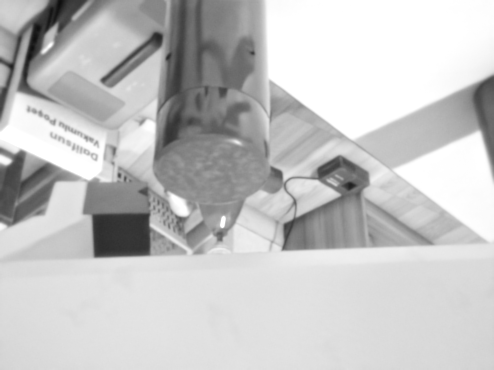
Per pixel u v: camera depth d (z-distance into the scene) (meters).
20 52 1.333
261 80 0.288
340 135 1.656
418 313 0.053
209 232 1.924
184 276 0.057
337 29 0.410
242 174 0.276
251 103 0.274
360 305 0.054
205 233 1.943
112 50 1.171
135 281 0.056
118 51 1.173
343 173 1.711
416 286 0.057
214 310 0.052
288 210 1.943
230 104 0.267
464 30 0.411
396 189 1.855
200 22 0.292
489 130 0.431
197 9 0.297
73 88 1.247
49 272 0.057
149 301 0.053
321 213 1.905
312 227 1.907
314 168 1.771
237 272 0.058
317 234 1.880
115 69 1.209
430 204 1.920
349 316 0.052
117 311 0.051
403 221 1.997
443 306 0.054
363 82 0.449
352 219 1.809
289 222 1.986
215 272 0.058
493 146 0.424
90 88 1.248
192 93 0.270
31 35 1.330
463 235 2.068
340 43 0.419
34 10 1.324
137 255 0.097
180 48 0.288
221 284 0.056
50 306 0.052
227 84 0.272
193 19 0.294
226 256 0.063
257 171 0.274
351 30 0.410
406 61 0.432
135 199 0.099
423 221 1.998
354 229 1.788
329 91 0.456
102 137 1.354
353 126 0.487
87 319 0.050
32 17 1.339
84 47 1.164
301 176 1.801
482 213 0.587
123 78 1.204
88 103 1.282
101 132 1.357
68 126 1.300
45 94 1.265
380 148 0.509
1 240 0.082
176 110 0.269
